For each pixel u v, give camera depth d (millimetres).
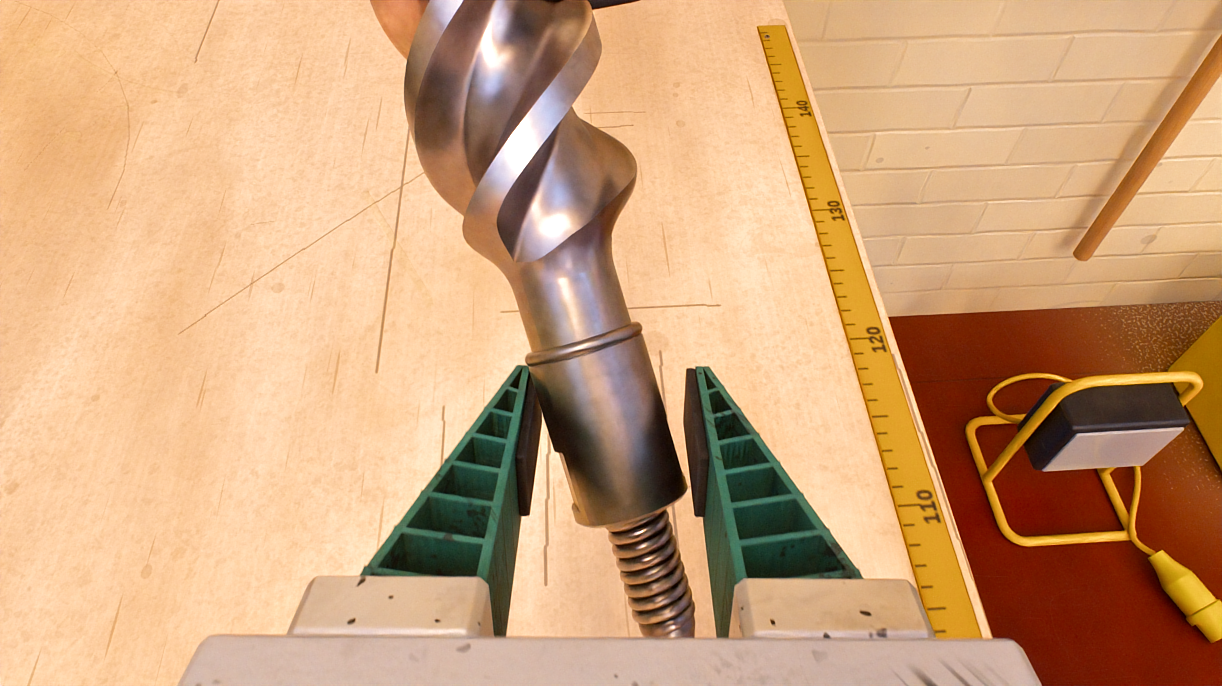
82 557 375
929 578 369
